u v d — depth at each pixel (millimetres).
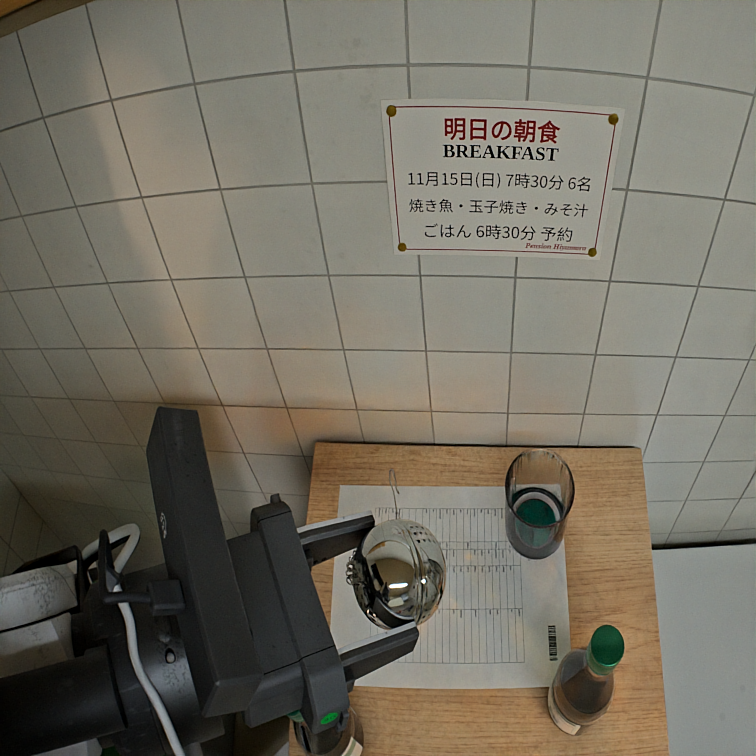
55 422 775
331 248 598
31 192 484
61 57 394
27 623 234
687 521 1054
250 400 761
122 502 955
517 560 770
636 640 736
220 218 555
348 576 391
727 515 1051
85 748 236
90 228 535
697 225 604
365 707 664
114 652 254
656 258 634
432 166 540
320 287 634
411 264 622
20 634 224
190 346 681
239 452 846
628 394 792
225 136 492
